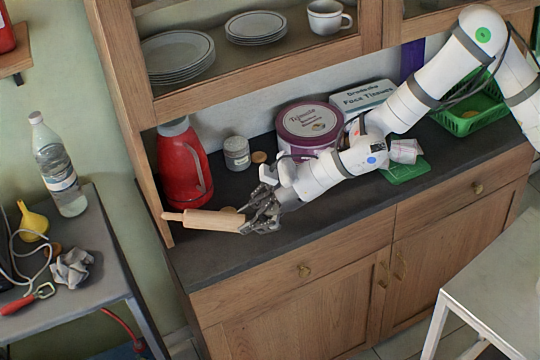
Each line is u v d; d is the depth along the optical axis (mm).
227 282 1274
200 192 1360
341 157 1027
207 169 1356
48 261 1174
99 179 1445
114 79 970
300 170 1082
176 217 1178
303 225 1308
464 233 1692
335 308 1594
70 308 1081
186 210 1175
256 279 1317
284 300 1429
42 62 1172
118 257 1181
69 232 1249
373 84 1608
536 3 1325
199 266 1243
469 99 1623
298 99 1570
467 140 1484
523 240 1250
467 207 1582
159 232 1334
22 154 1287
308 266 1381
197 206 1381
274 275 1339
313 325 1598
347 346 1797
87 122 1324
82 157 1378
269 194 1141
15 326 1051
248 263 1246
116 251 1195
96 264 1167
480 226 1719
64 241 1228
